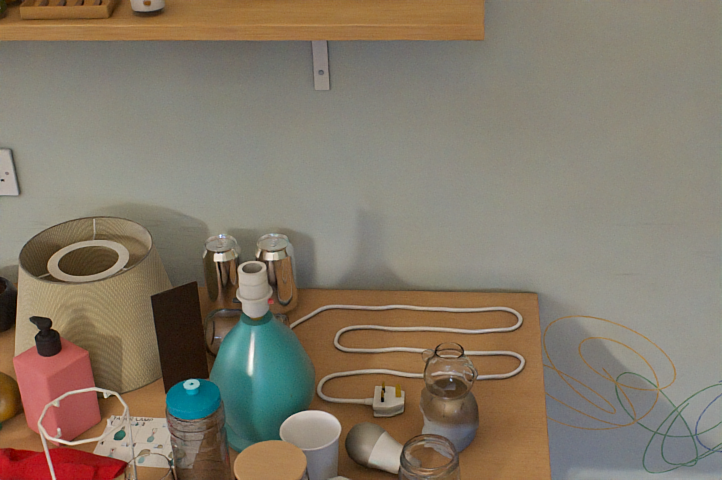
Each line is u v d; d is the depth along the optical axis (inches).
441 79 70.83
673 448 83.53
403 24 58.61
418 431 65.14
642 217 74.35
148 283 69.09
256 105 72.82
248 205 76.53
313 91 71.99
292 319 75.27
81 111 74.15
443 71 70.55
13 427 66.69
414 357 71.21
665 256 75.64
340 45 70.31
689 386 80.67
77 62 72.44
